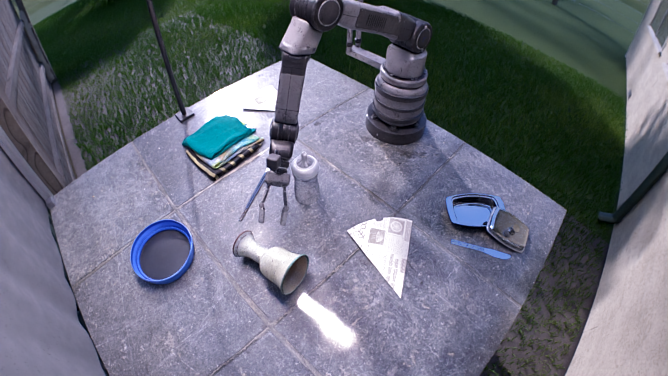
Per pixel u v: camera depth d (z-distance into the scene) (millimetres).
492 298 691
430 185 914
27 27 2466
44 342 394
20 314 368
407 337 640
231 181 913
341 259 763
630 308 1052
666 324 728
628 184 1928
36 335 382
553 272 1654
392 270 738
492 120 2459
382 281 727
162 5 4673
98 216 816
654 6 2943
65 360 422
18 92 1436
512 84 2958
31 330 375
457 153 1003
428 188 907
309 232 810
